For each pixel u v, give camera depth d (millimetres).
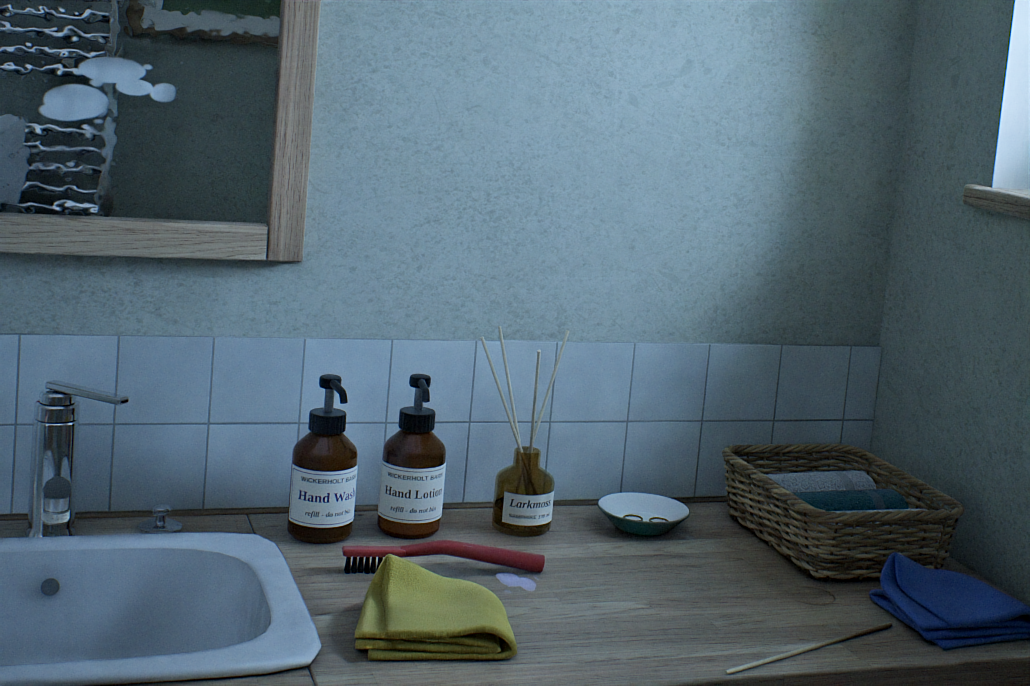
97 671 1227
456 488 1773
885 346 1938
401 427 1646
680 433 1863
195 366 1650
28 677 1208
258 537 1572
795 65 1855
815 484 1781
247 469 1685
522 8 1727
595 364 1811
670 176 1819
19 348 1585
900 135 1919
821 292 1912
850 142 1896
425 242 1727
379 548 1531
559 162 1769
